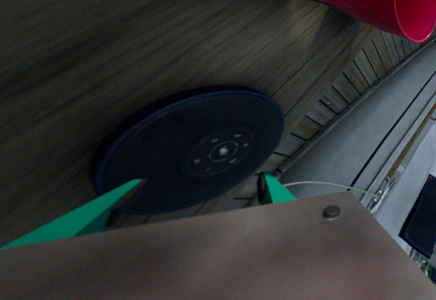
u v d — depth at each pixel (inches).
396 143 73.85
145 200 5.72
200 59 6.57
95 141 5.23
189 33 6.14
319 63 11.17
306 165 71.09
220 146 6.85
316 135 57.72
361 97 71.95
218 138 6.72
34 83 4.27
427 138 100.87
